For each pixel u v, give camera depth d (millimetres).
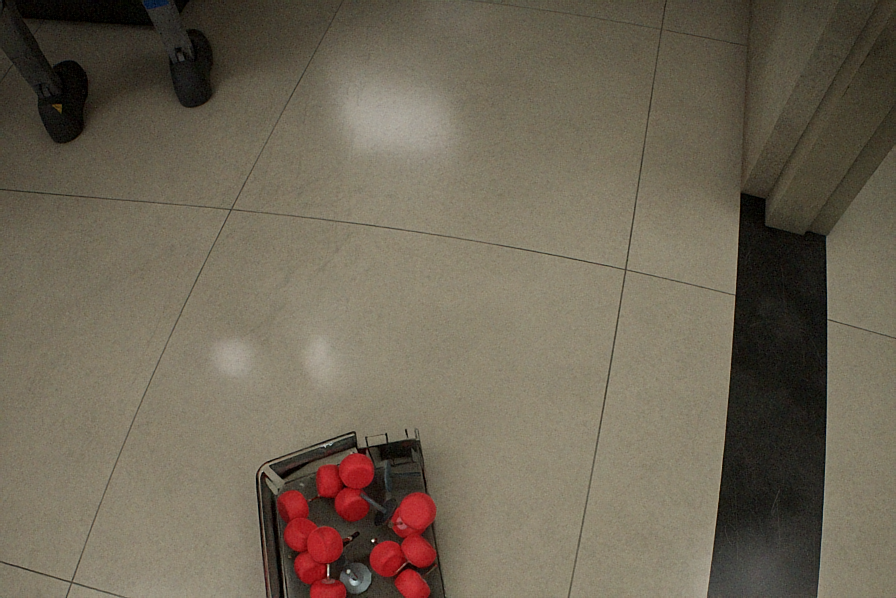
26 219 827
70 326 769
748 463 700
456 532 682
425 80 883
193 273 786
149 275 788
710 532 678
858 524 678
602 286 767
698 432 711
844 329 750
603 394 725
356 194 817
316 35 922
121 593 669
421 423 718
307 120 863
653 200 808
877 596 655
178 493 700
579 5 935
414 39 913
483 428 715
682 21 923
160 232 809
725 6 935
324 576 648
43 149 867
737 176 822
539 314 756
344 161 836
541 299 762
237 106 877
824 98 637
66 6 930
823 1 589
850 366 735
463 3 939
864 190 817
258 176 832
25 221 826
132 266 793
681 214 801
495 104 865
